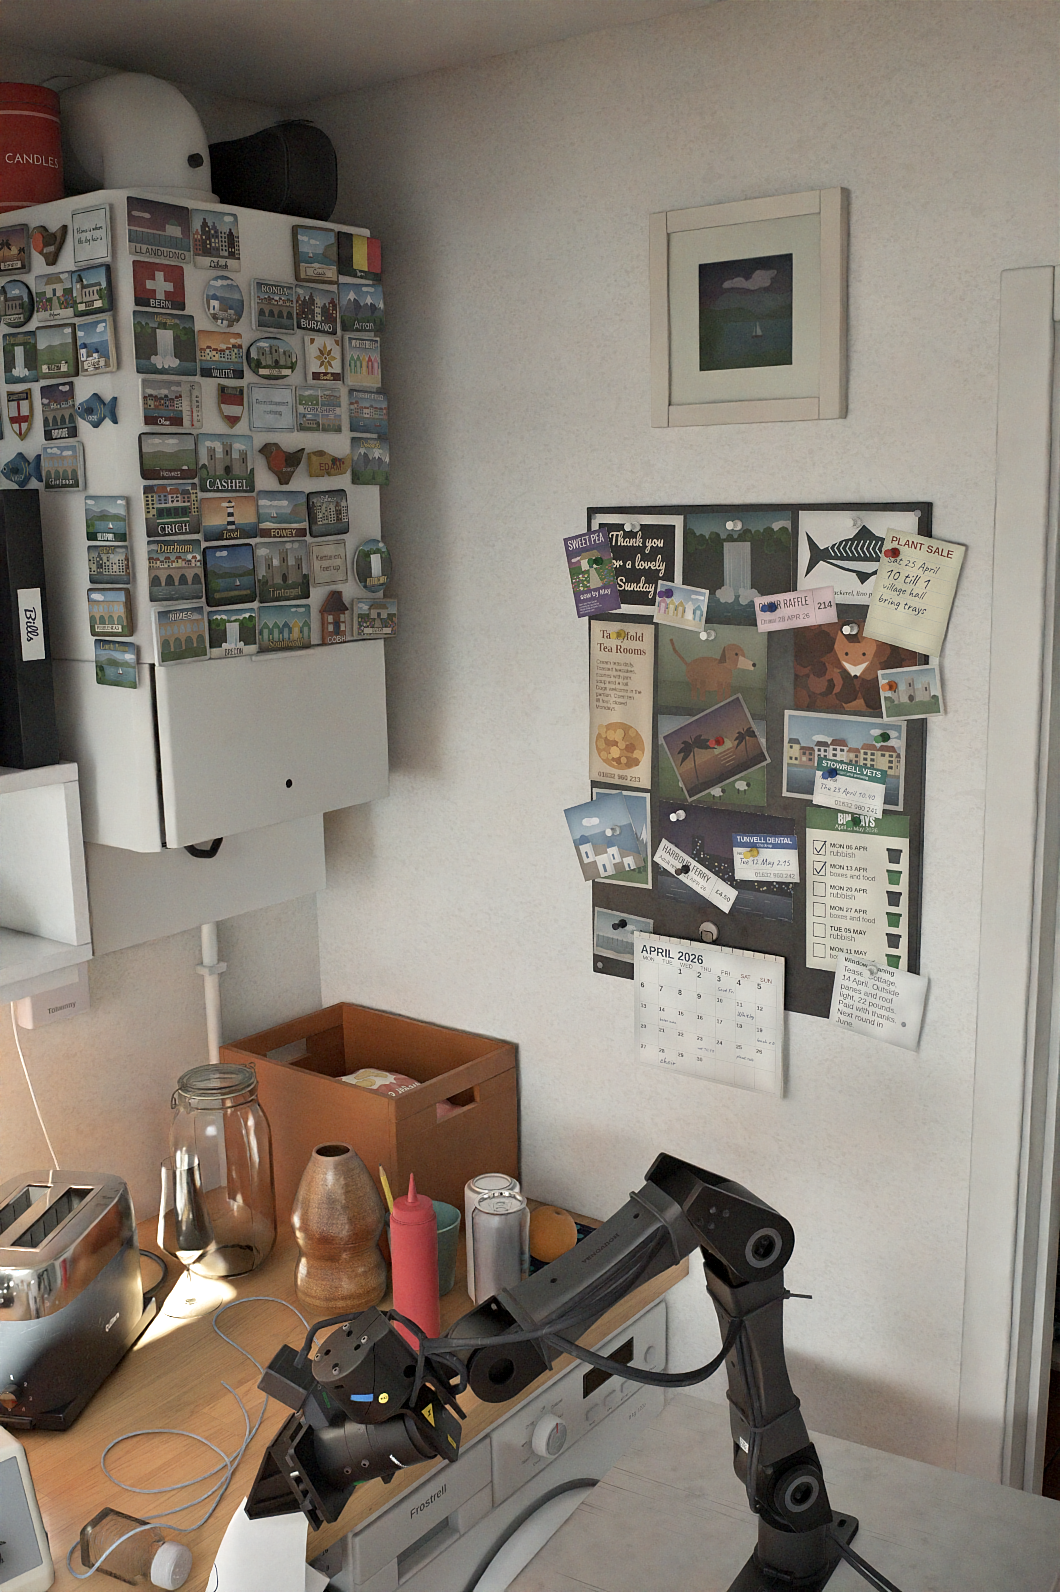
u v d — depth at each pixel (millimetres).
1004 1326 1718
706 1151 1945
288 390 1750
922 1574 1459
